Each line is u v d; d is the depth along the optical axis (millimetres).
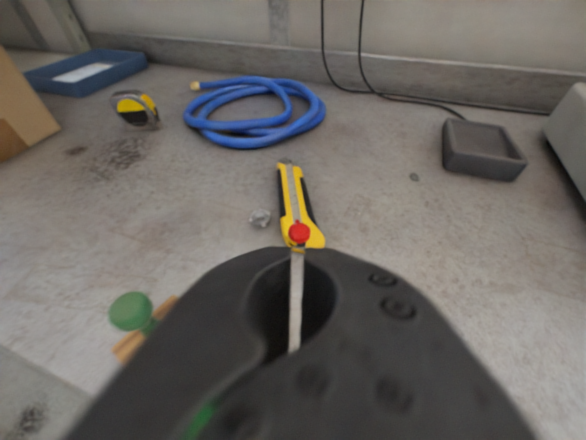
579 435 178
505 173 355
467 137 429
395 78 561
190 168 395
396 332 51
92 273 270
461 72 514
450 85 535
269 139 419
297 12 563
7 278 267
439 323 54
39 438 827
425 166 392
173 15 659
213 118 508
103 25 747
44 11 782
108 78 624
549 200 338
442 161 400
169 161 409
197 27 659
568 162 355
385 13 514
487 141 420
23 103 422
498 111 514
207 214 327
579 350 214
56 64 659
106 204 342
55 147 441
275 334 95
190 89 611
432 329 52
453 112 504
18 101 415
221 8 609
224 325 52
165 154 423
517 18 457
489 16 467
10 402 893
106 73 617
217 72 690
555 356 211
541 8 439
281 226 292
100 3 703
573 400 191
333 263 89
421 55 541
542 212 323
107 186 368
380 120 494
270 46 605
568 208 327
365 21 533
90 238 303
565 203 334
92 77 590
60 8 706
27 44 900
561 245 288
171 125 490
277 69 634
